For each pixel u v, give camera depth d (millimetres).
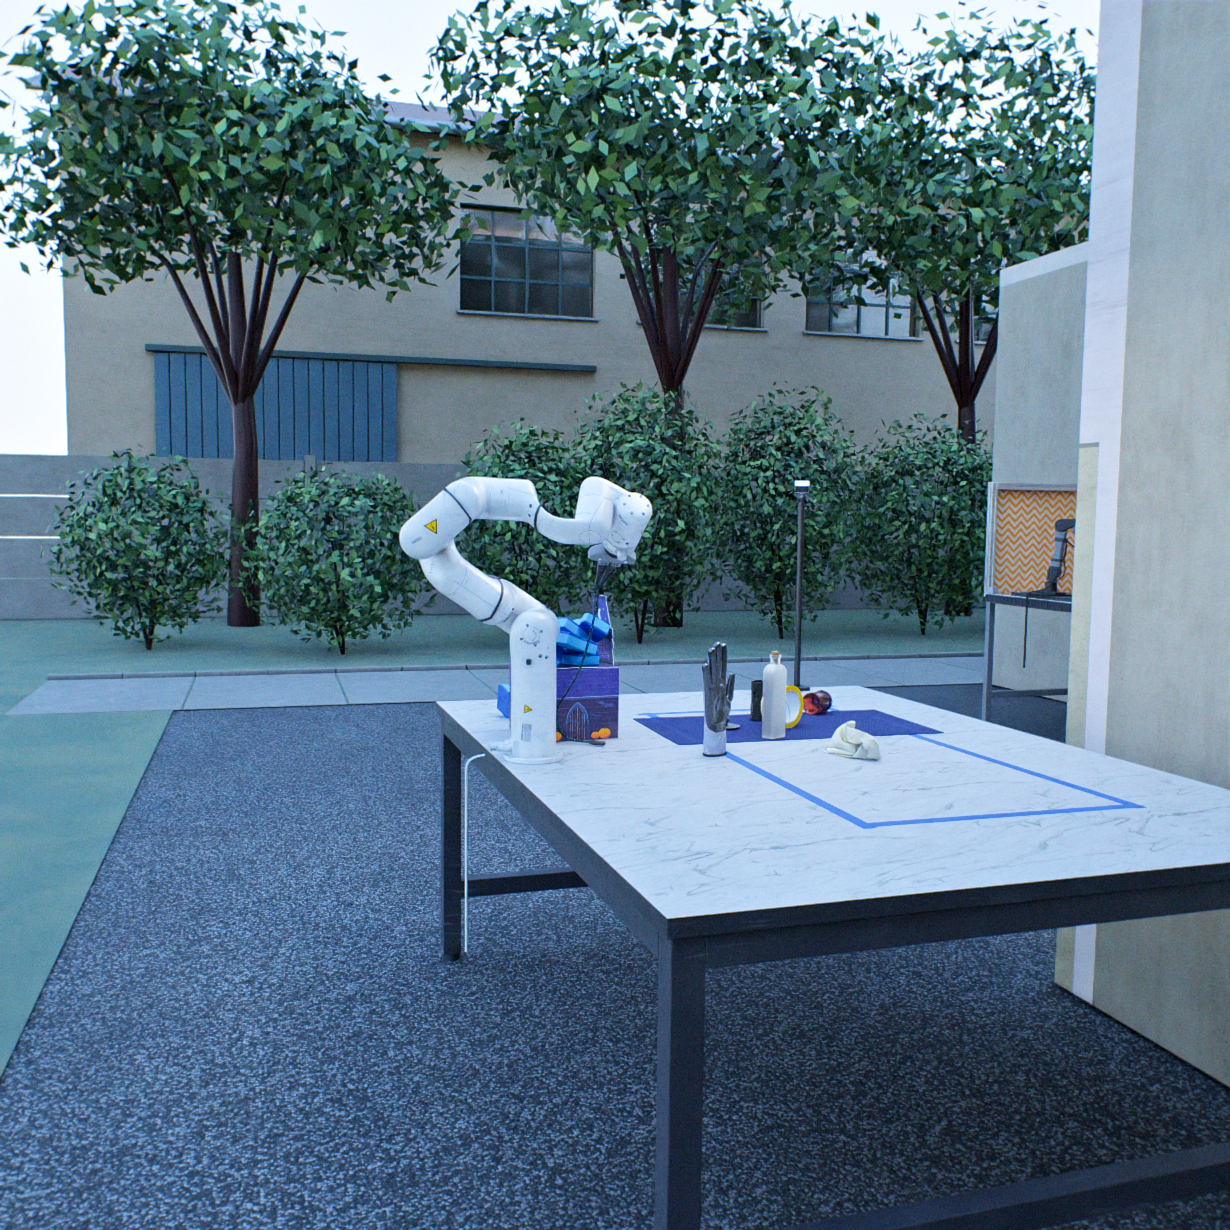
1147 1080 2607
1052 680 8063
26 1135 2323
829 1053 2720
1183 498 2659
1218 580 2565
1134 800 2186
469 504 2326
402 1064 2641
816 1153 2292
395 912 3643
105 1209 2081
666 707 3181
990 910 1682
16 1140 2305
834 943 1608
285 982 3092
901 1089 2553
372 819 4742
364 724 6858
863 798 2176
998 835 1932
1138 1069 2659
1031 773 2407
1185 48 2635
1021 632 8388
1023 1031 2849
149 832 4512
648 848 1833
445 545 2431
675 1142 1560
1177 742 2687
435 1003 2971
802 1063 2669
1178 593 2678
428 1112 2431
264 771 5591
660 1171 1587
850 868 1741
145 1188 2147
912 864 1765
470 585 2430
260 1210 2084
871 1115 2440
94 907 3656
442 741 3205
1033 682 8264
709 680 2495
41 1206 2088
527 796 2236
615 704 2717
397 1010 2927
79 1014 2882
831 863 1765
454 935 3249
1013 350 8432
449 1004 2966
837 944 1609
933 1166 2251
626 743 2673
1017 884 1681
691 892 1621
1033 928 1708
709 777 2336
